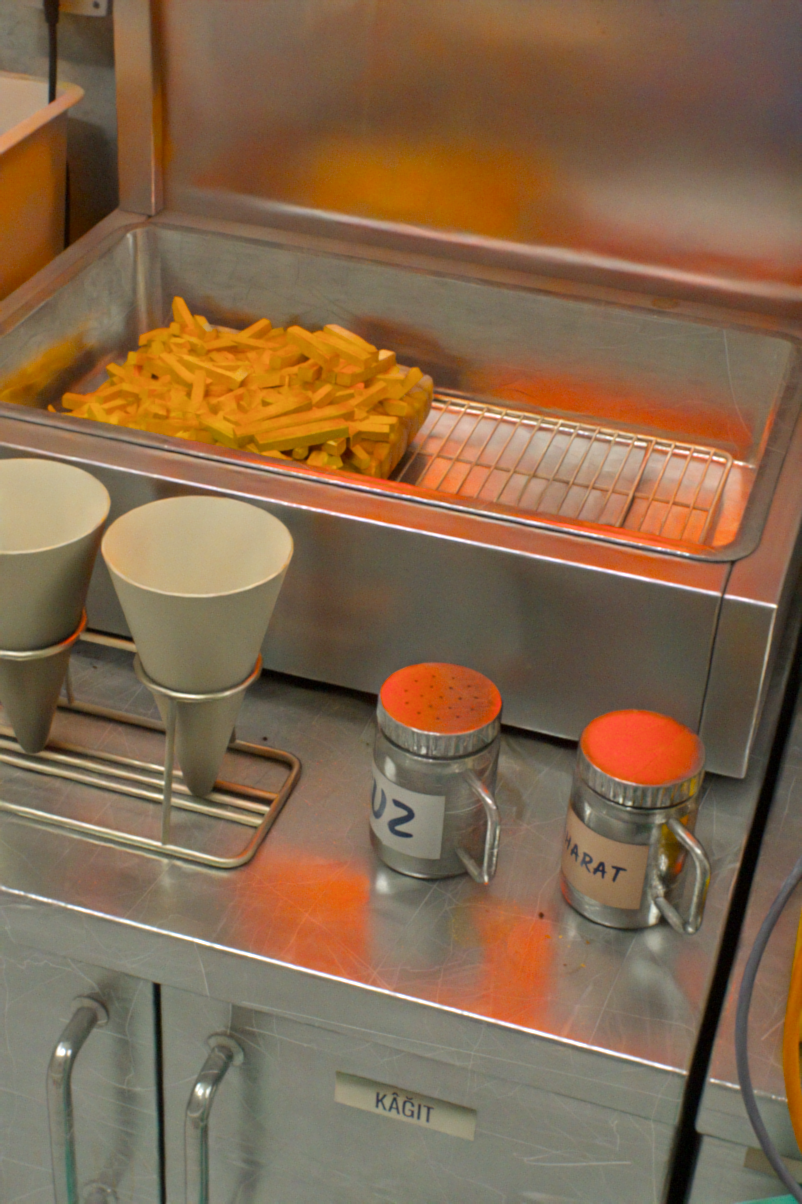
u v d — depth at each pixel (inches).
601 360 53.18
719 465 53.20
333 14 52.26
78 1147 44.58
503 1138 39.82
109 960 39.37
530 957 38.40
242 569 40.23
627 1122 38.41
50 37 57.03
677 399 53.01
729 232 52.01
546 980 37.87
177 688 38.97
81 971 41.23
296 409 48.12
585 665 42.55
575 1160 39.49
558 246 53.79
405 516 42.55
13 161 55.50
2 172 55.00
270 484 43.44
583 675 42.71
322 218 55.64
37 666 40.48
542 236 53.78
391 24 51.90
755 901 40.19
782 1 48.37
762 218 51.51
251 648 38.80
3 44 60.33
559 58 50.94
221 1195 43.84
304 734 44.26
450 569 42.32
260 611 38.02
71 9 57.02
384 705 38.69
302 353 51.55
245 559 40.13
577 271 54.01
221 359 52.59
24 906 39.31
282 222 56.12
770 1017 37.34
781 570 41.45
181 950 38.52
